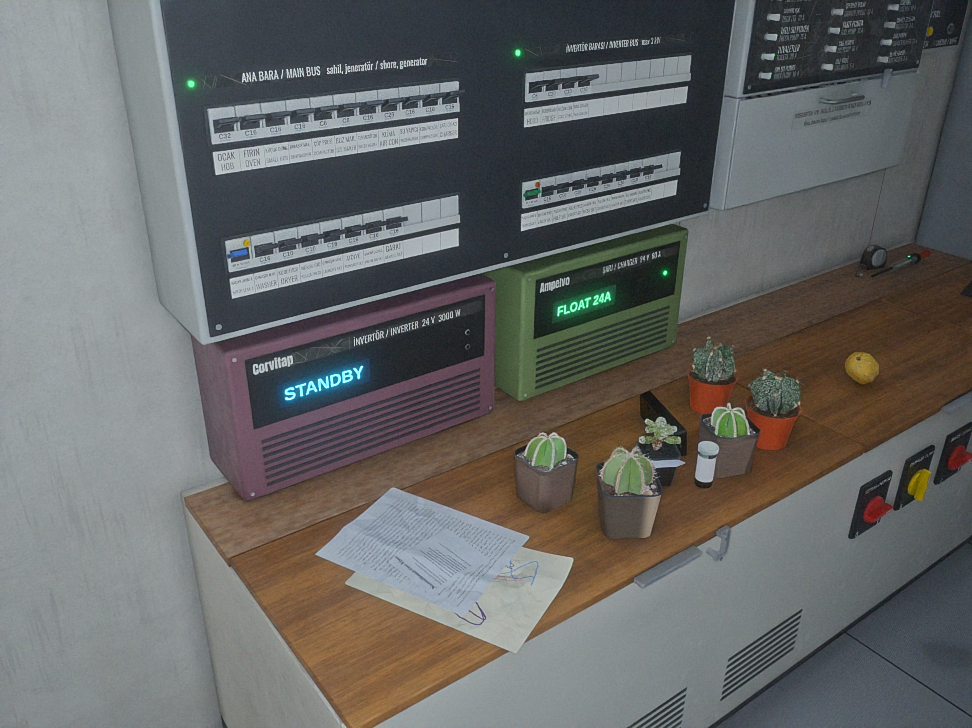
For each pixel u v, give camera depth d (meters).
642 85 1.576
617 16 1.491
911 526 2.061
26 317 1.290
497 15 1.347
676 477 1.610
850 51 1.925
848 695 1.945
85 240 1.299
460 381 1.637
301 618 1.278
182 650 1.690
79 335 1.346
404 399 1.571
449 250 1.462
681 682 1.640
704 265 2.227
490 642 1.239
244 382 1.361
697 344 2.114
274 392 1.399
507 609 1.298
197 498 1.537
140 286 1.375
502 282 1.695
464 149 1.404
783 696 1.941
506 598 1.319
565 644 1.351
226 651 1.592
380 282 1.402
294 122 1.206
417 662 1.205
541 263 1.679
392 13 1.242
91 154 1.260
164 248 1.287
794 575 1.766
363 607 1.300
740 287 2.359
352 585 1.341
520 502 1.537
